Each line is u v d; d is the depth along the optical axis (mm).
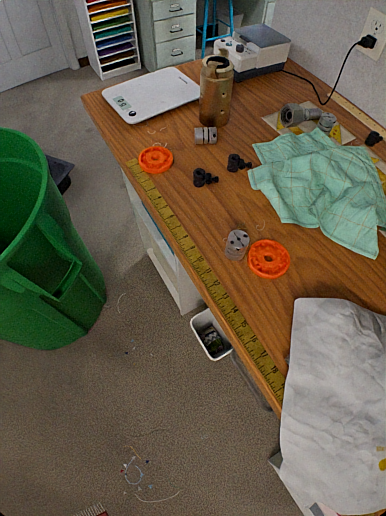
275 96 684
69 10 1962
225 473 1020
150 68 2300
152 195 523
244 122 629
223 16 2394
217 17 2637
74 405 1132
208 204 516
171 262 947
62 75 2340
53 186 788
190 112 645
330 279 446
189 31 2076
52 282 847
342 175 513
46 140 1911
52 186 775
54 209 763
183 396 1159
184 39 2114
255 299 429
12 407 1115
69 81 2286
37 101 2151
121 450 1056
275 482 1001
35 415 1106
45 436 1068
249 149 586
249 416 1122
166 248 973
